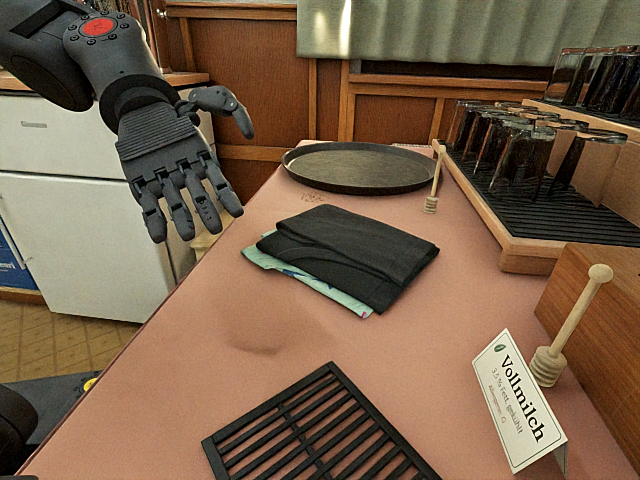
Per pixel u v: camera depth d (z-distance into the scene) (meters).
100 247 1.081
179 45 1.250
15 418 0.447
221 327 0.297
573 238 0.371
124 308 1.215
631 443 0.205
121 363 0.260
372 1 1.067
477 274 0.384
